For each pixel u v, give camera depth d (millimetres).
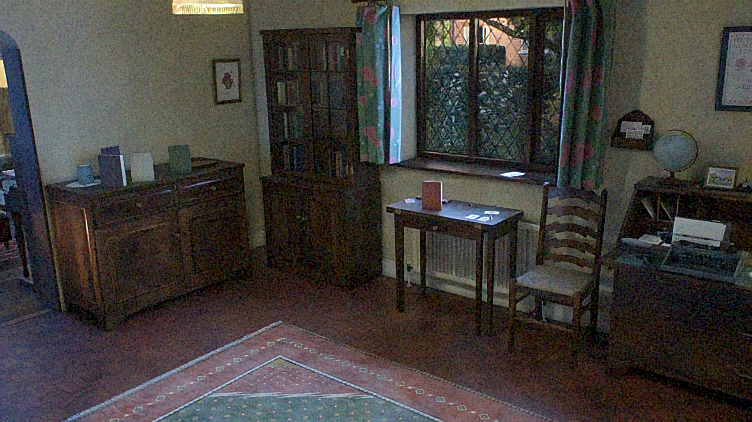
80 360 3945
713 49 3427
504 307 4540
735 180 3329
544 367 3720
